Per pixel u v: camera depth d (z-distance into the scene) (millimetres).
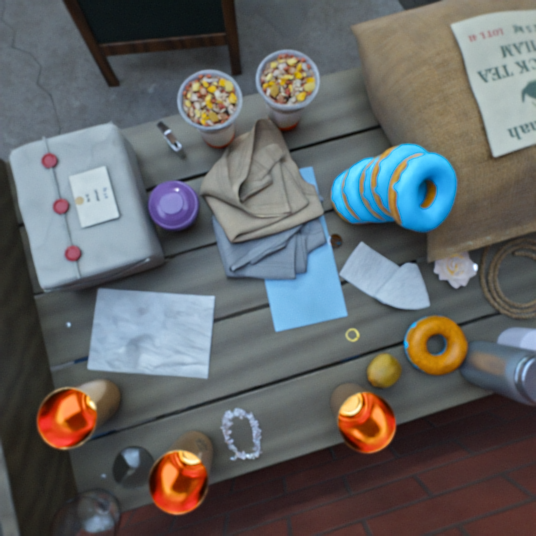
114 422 605
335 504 636
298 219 625
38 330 610
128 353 612
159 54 1310
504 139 482
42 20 1317
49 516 514
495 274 639
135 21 1086
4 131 1252
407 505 578
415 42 532
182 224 583
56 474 552
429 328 597
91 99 1284
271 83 559
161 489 512
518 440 666
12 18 1311
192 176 661
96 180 549
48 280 534
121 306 620
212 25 1125
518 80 489
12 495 462
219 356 621
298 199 634
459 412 849
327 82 686
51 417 521
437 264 634
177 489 534
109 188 548
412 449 745
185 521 726
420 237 653
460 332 601
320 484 716
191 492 528
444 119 499
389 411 518
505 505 516
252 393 615
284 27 1331
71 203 547
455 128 495
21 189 551
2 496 459
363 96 684
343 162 667
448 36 502
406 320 634
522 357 498
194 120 550
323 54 1321
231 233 602
